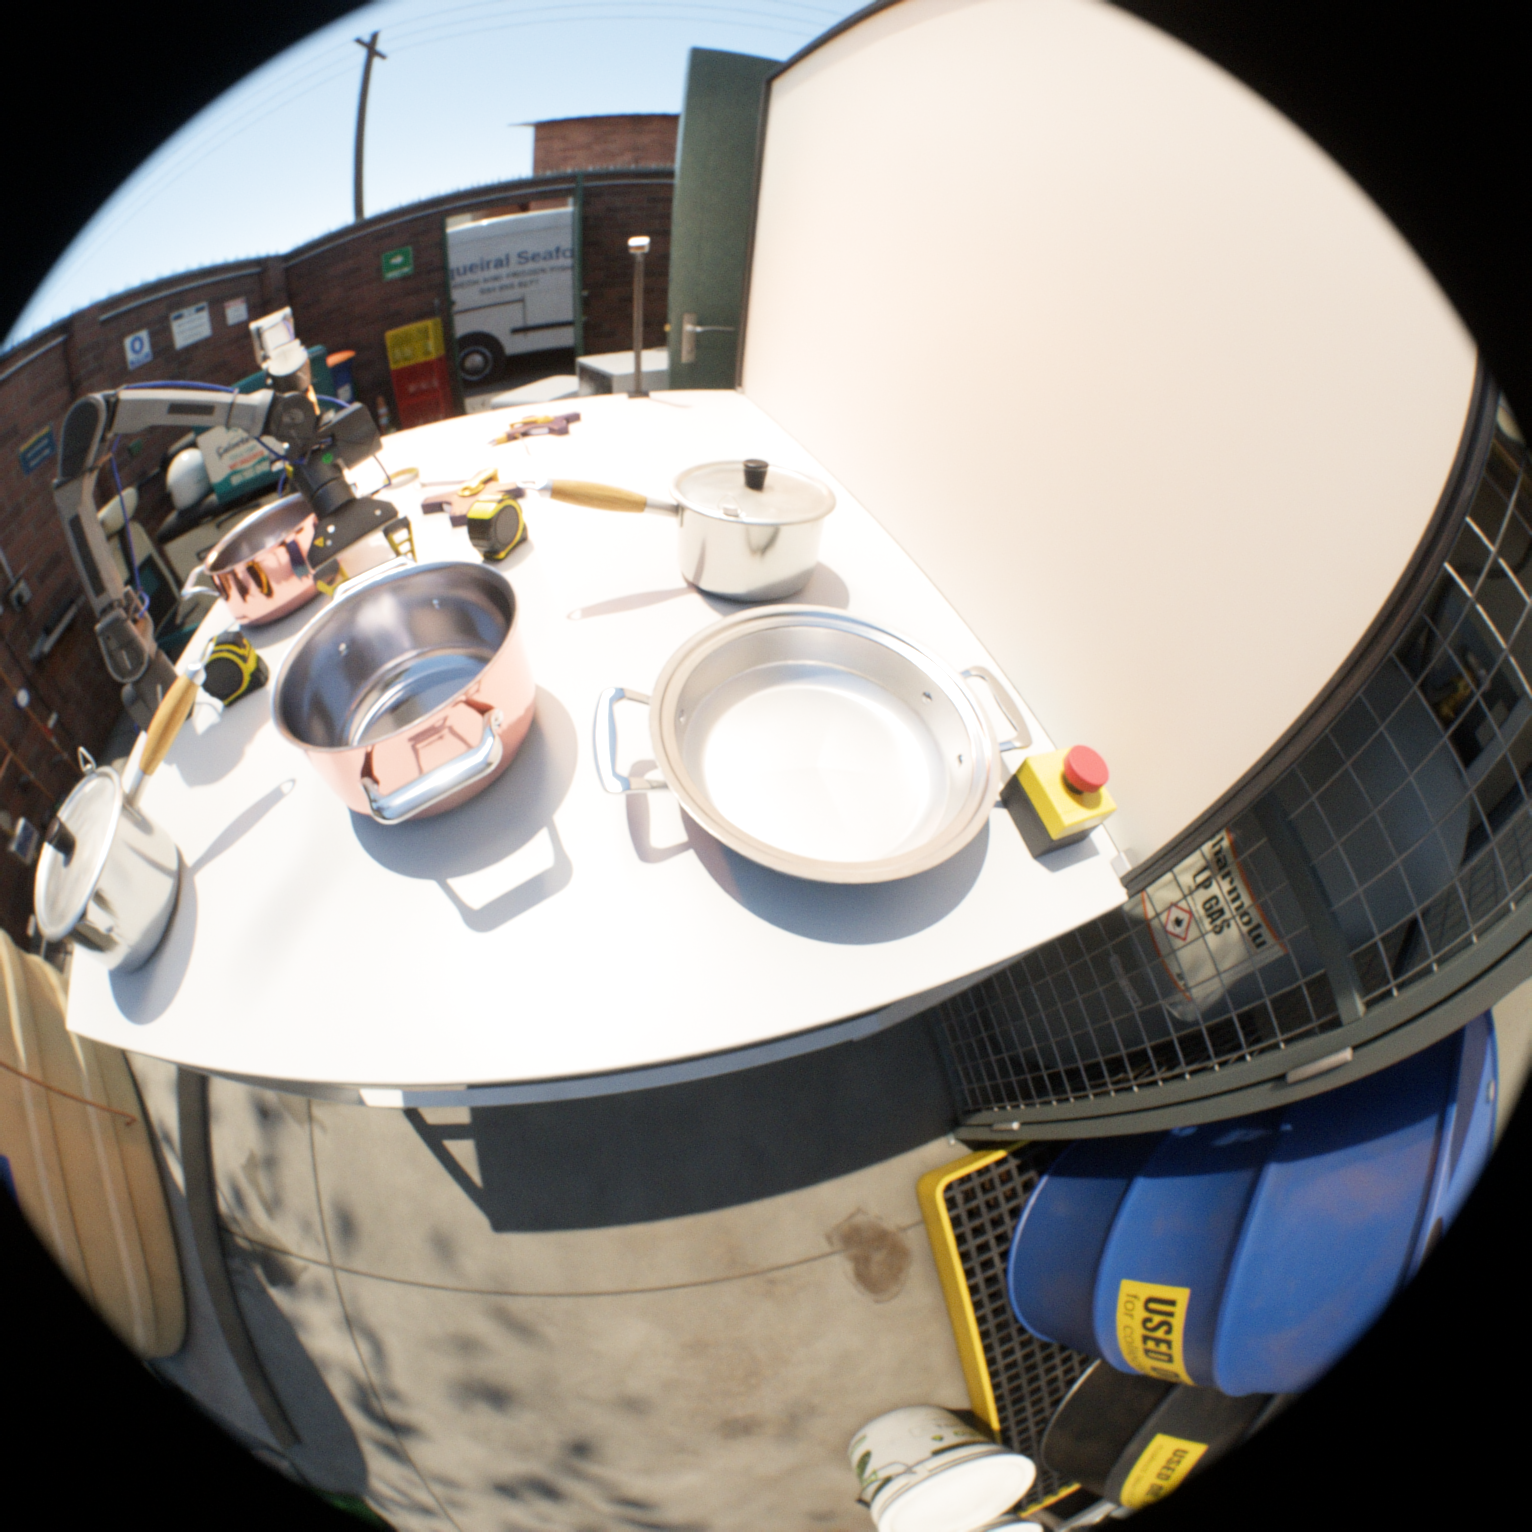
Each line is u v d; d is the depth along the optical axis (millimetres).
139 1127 415
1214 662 267
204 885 287
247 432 302
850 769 417
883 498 680
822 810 391
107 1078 401
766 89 442
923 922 343
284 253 1583
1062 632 422
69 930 135
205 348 1337
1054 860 379
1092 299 245
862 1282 692
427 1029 267
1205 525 244
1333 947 222
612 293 3211
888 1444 324
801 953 325
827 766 417
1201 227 108
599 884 344
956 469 510
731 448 865
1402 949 213
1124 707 364
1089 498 346
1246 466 192
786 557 499
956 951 330
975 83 148
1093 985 703
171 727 252
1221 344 162
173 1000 219
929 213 355
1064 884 366
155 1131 460
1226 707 263
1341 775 290
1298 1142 240
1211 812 271
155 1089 535
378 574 391
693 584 564
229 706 411
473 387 4672
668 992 303
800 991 310
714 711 437
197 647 472
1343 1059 173
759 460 480
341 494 421
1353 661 145
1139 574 319
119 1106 386
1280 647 209
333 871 322
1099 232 193
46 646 707
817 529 500
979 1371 435
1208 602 261
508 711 351
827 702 461
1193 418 217
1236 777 260
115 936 186
